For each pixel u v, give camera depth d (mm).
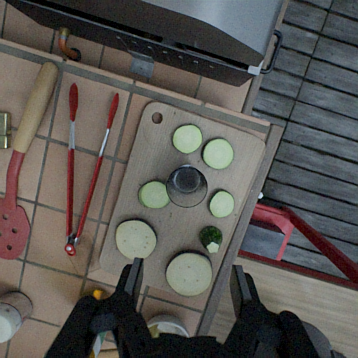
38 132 433
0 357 523
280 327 155
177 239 444
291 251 1422
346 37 1211
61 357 126
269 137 424
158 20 330
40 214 461
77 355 134
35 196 456
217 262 450
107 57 596
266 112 1300
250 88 600
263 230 1139
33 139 436
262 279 621
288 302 631
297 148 1314
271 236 1143
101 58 598
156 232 443
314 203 1367
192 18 292
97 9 360
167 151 416
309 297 626
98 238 467
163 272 457
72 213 449
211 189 426
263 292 627
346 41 1216
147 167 422
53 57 411
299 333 147
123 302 159
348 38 1212
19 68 415
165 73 599
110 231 445
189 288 447
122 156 437
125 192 431
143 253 439
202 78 599
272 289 625
